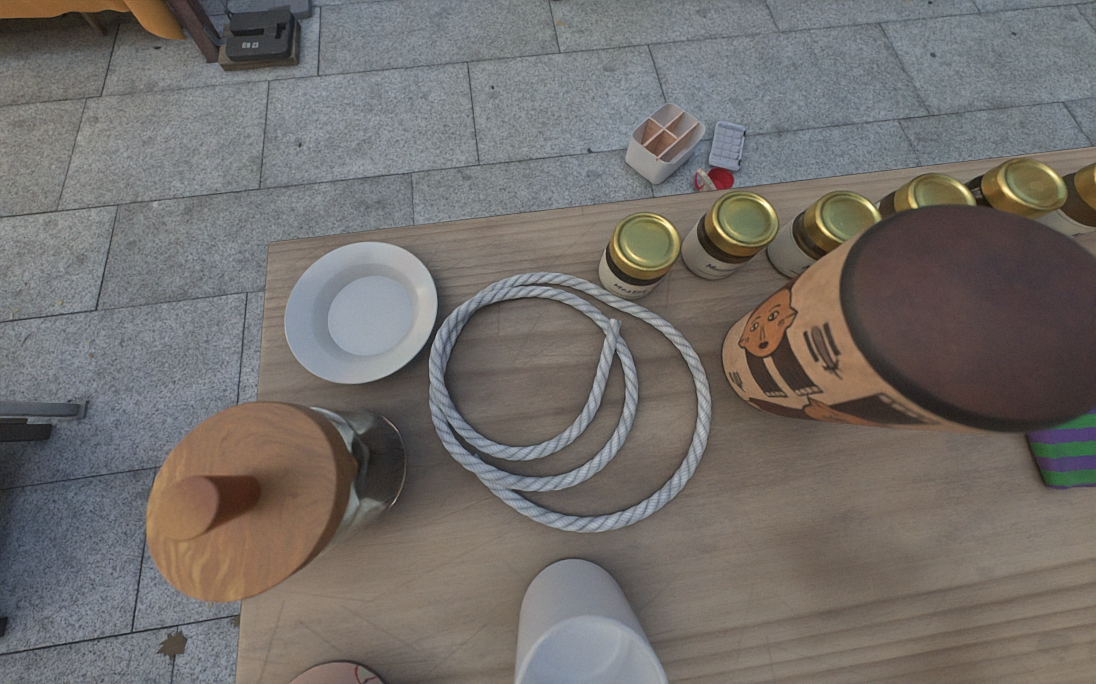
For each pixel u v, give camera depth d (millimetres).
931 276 151
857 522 282
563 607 202
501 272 339
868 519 283
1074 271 141
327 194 1350
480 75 1520
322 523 178
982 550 278
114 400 1129
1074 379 137
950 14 1654
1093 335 136
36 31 1564
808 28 1618
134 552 1013
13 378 1145
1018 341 138
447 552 274
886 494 288
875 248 168
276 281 334
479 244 348
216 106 1459
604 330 317
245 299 1229
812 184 371
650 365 316
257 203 1335
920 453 298
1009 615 266
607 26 1610
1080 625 265
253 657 254
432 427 299
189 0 1393
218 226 1307
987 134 1462
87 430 1103
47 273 1247
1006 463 296
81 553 1010
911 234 164
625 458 294
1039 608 267
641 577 270
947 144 1445
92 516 1037
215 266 1262
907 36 1612
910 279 155
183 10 1392
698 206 362
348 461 198
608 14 1631
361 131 1433
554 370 314
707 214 296
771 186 370
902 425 181
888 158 1422
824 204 289
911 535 280
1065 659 259
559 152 1413
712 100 1496
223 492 157
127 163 1378
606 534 278
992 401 143
